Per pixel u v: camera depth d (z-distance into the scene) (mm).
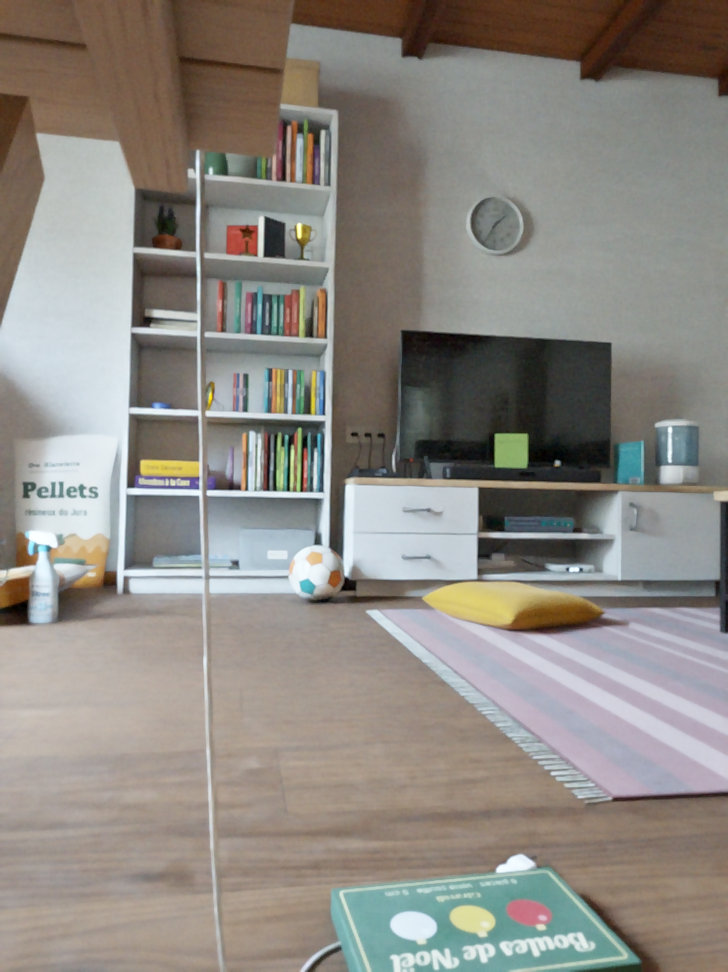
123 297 3155
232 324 3201
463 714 1339
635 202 3592
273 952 634
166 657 1752
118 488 3130
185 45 261
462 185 3438
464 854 814
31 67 278
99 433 3122
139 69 234
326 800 949
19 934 655
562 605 2214
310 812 913
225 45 261
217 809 916
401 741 1184
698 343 3632
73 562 2960
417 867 783
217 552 3164
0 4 242
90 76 282
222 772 1038
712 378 3641
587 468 3242
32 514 2934
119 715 1293
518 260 3477
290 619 2321
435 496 2886
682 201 3637
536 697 1443
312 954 633
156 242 3002
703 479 3617
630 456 3255
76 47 266
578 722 1287
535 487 2959
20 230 263
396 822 890
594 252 3547
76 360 3114
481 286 3442
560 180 3526
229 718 1287
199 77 281
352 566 2822
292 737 1192
